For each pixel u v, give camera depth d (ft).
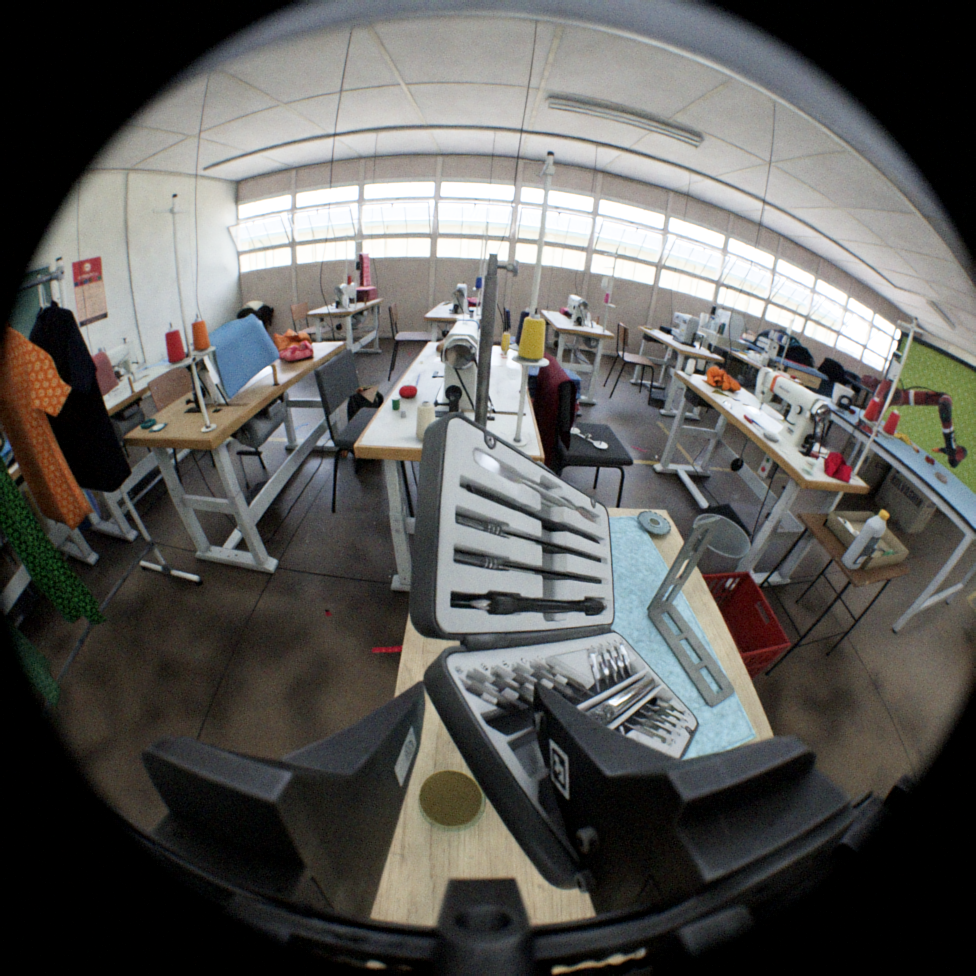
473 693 0.331
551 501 0.618
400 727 0.244
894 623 4.113
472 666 0.341
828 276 14.617
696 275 15.811
